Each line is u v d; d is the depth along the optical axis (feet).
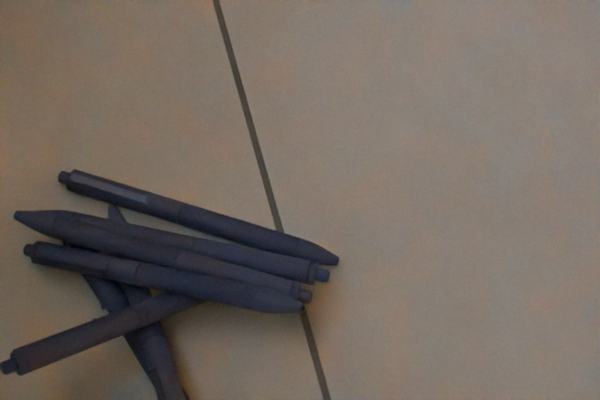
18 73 1.969
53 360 1.598
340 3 2.060
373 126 1.947
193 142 1.921
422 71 2.001
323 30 2.032
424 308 1.803
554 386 1.753
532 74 2.007
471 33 2.041
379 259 1.838
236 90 1.969
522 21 2.058
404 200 1.887
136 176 1.888
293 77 1.985
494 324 1.795
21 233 1.834
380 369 1.755
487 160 1.926
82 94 1.955
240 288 1.651
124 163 1.898
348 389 1.739
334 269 1.827
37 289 1.793
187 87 1.968
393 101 1.971
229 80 1.978
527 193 1.901
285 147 1.923
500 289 1.822
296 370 1.750
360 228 1.861
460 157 1.927
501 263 1.842
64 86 1.960
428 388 1.744
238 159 1.909
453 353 1.771
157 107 1.948
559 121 1.966
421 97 1.977
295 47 2.013
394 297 1.809
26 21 2.018
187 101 1.956
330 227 1.860
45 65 1.978
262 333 1.774
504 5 2.072
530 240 1.863
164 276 1.692
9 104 1.941
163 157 1.906
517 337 1.787
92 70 1.977
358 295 1.809
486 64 2.013
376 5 2.061
